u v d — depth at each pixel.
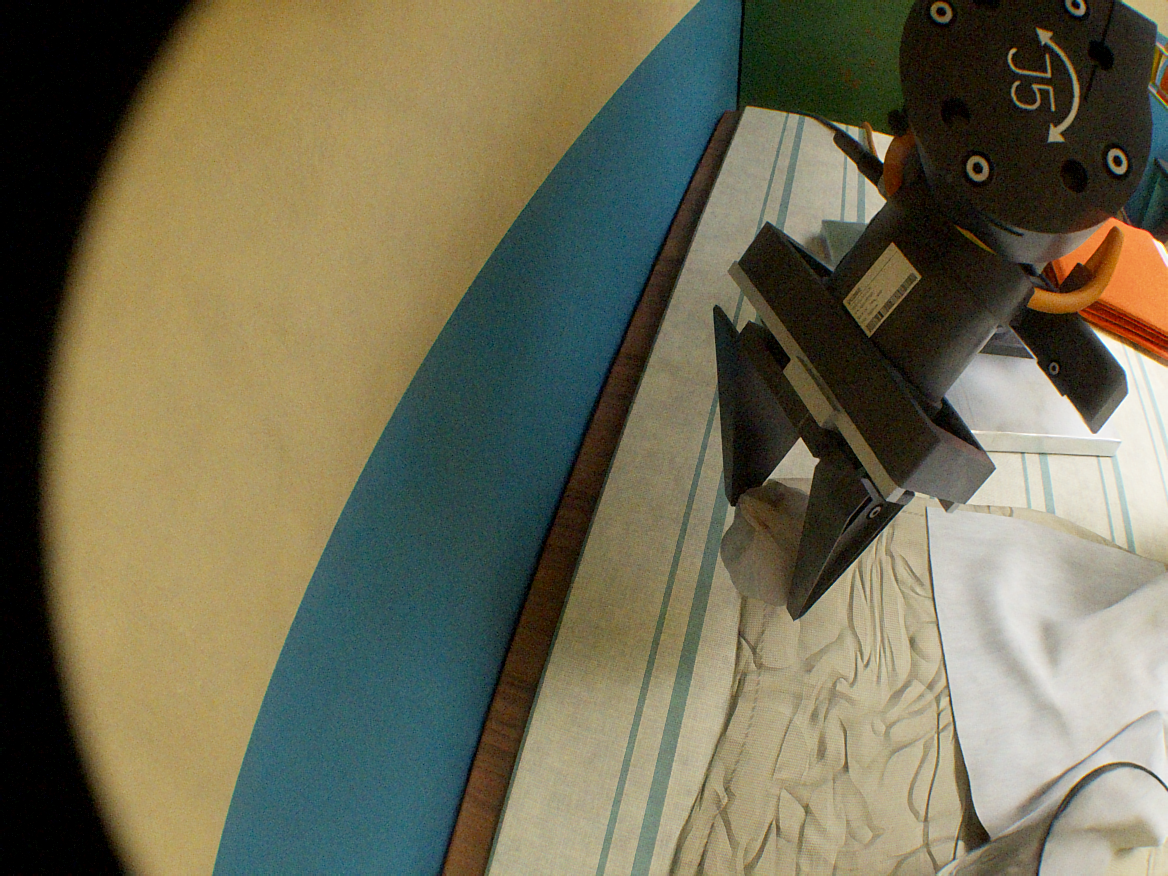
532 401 0.324
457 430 0.247
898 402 0.180
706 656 0.319
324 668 0.171
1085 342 0.213
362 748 0.196
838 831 0.270
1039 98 0.099
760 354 0.211
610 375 0.443
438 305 0.213
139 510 0.088
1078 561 0.351
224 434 0.116
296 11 0.097
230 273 0.107
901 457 0.178
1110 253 0.212
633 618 0.329
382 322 0.180
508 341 0.281
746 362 0.235
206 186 0.091
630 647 0.320
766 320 0.217
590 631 0.324
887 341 0.192
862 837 0.268
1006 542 0.355
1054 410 0.402
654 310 0.482
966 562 0.350
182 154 0.080
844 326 0.194
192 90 0.075
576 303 0.363
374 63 0.137
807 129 0.656
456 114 0.190
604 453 0.404
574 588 0.337
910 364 0.193
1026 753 0.282
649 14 0.366
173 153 0.077
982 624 0.323
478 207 0.225
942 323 0.186
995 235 0.130
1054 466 0.396
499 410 0.285
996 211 0.110
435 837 0.262
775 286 0.214
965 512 0.369
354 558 0.185
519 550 0.340
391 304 0.183
